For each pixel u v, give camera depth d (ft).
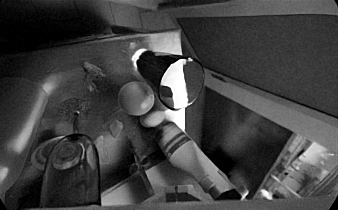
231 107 4.803
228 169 6.284
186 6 2.251
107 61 0.910
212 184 0.992
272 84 2.687
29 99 0.631
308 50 1.697
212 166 1.472
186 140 1.270
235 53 2.755
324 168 10.252
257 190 5.124
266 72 2.539
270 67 2.368
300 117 2.960
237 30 2.247
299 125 3.030
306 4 1.333
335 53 1.509
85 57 0.837
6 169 0.393
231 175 6.242
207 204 0.244
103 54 0.879
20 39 2.220
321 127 2.715
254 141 4.443
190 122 6.447
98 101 1.000
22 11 2.396
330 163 9.816
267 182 5.051
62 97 0.871
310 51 1.690
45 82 0.794
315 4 1.280
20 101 0.580
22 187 1.004
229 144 5.600
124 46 0.921
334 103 2.026
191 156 1.166
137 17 3.335
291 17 1.547
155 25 3.638
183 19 3.141
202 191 1.282
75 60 0.818
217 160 6.848
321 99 2.141
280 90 2.658
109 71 0.945
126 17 3.219
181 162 1.162
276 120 3.425
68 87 0.863
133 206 0.252
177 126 1.443
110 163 1.336
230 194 0.920
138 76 1.072
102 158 1.196
